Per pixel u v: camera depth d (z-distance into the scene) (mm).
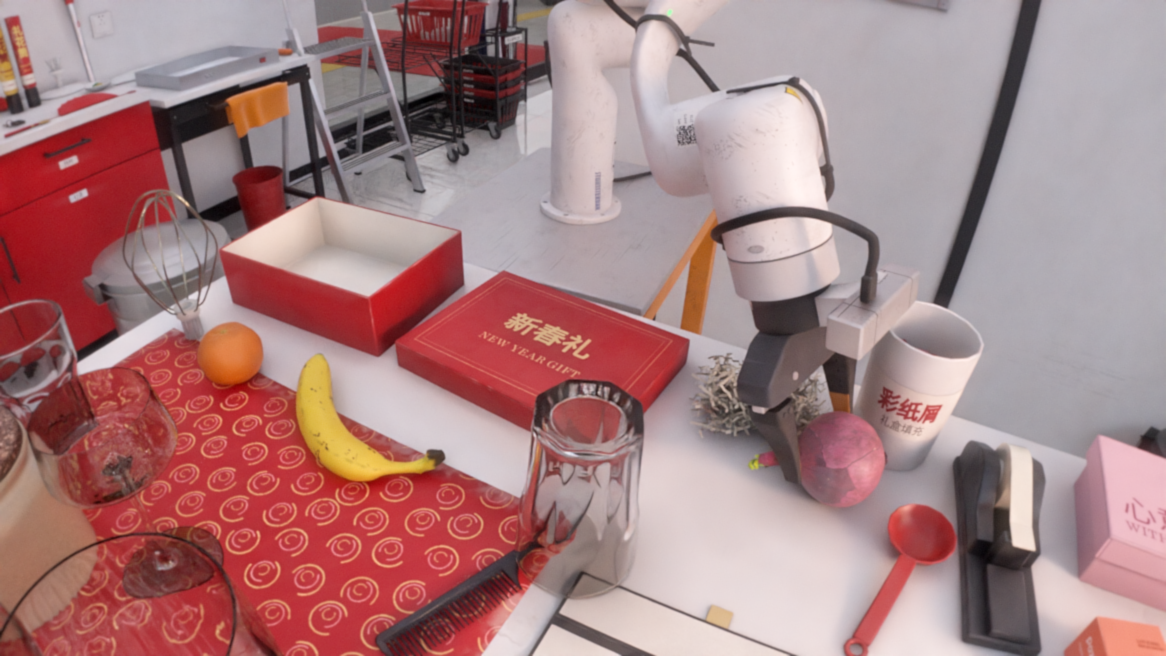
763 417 449
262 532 456
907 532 471
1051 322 1477
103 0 1995
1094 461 473
